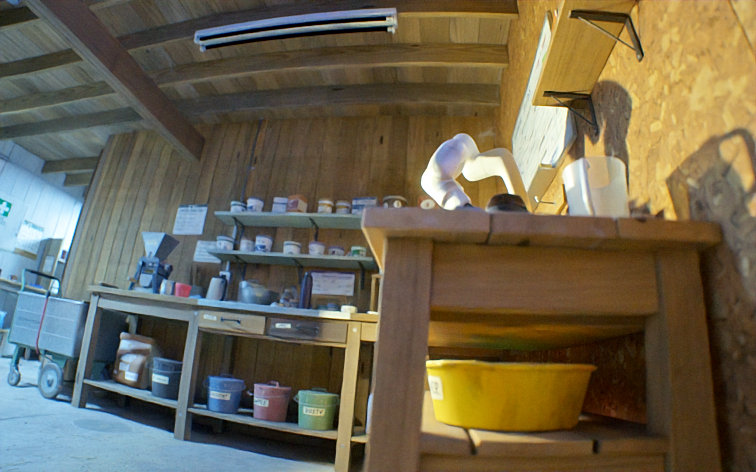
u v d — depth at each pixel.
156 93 2.629
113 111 3.197
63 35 1.822
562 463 0.447
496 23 2.135
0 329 3.467
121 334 2.542
